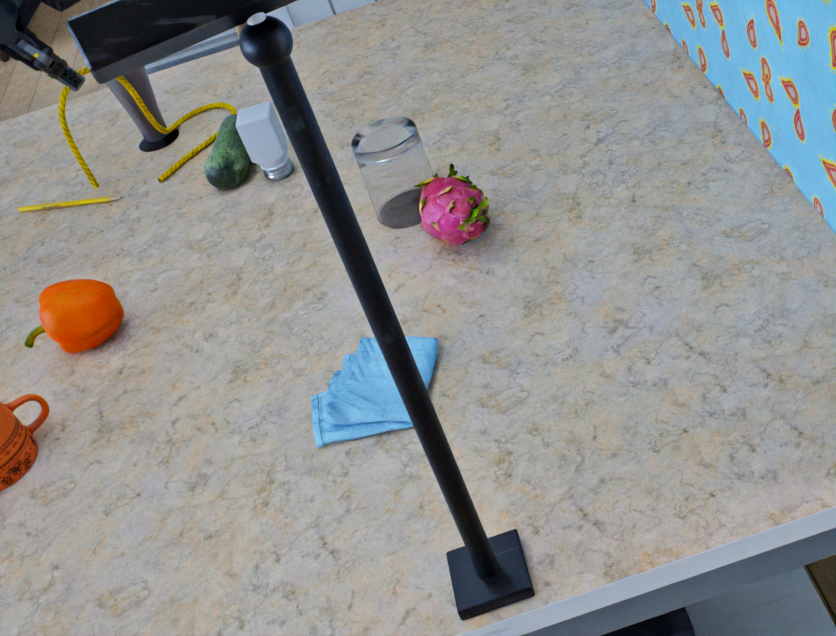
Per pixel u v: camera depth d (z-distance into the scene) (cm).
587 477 89.5
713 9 122.9
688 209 115.2
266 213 135.3
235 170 139.8
